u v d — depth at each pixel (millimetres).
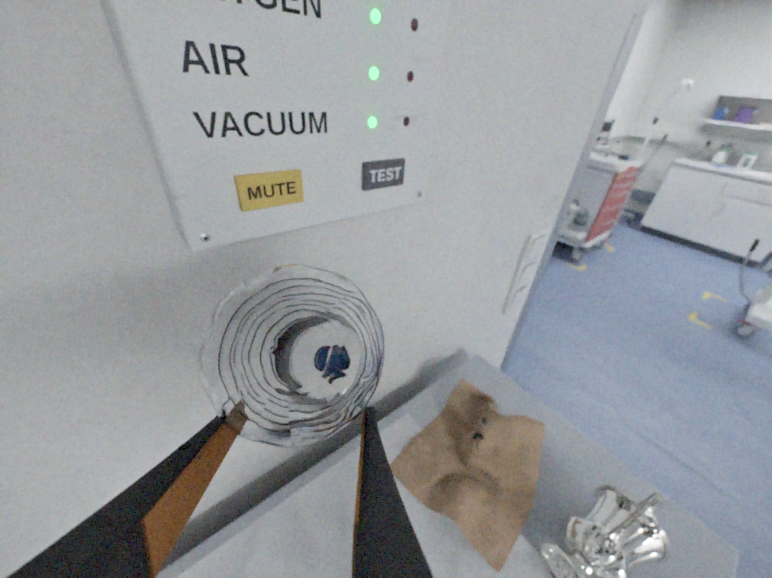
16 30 163
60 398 258
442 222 475
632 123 4294
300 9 201
